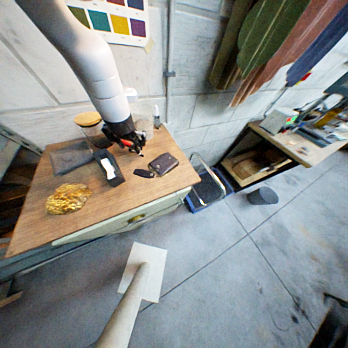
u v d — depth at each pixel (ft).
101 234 1.562
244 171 4.017
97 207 0.903
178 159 1.320
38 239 0.732
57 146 1.289
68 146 1.258
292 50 1.099
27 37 0.672
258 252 3.380
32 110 0.989
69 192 0.846
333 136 2.611
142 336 2.238
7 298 2.187
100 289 2.613
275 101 2.608
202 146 3.203
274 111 2.480
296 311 2.630
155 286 2.710
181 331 2.324
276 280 2.985
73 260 2.892
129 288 1.758
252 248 3.437
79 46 0.339
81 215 0.854
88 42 0.348
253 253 3.355
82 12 0.680
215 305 2.612
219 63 1.133
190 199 3.748
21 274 2.354
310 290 2.895
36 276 2.626
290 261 3.288
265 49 0.994
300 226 3.989
